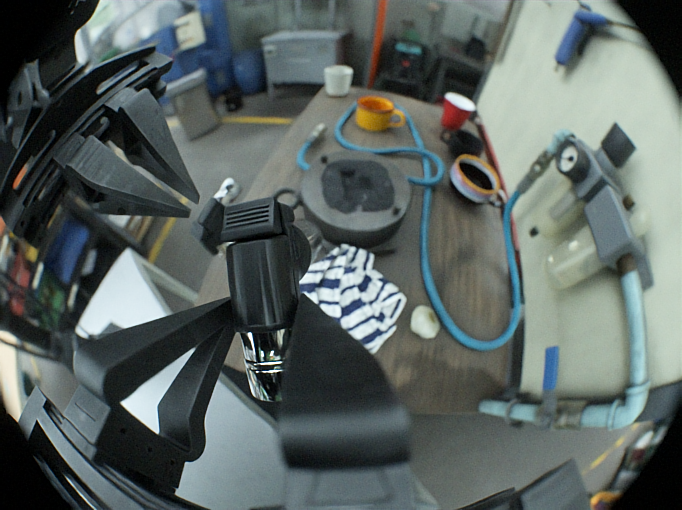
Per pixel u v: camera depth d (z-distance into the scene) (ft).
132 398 0.967
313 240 0.475
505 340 0.988
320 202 1.094
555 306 0.691
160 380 1.094
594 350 0.391
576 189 0.464
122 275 1.411
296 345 0.165
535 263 0.906
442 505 2.119
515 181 1.180
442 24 4.544
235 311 0.261
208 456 0.895
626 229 0.245
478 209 1.438
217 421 1.037
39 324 1.288
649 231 0.210
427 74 6.733
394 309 1.042
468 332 1.056
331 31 5.486
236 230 0.269
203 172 5.452
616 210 0.283
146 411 0.950
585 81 0.385
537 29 0.562
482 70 4.343
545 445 2.409
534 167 0.779
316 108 1.910
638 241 0.226
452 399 0.896
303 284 0.994
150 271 1.843
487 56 4.758
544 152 0.698
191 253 4.343
